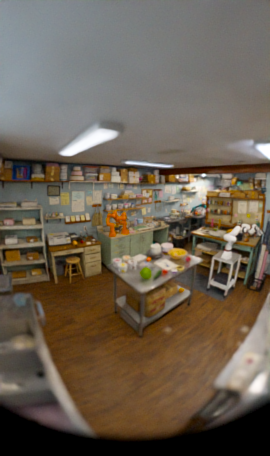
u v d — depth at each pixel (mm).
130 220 4482
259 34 247
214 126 1020
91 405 536
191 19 264
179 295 2160
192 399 570
